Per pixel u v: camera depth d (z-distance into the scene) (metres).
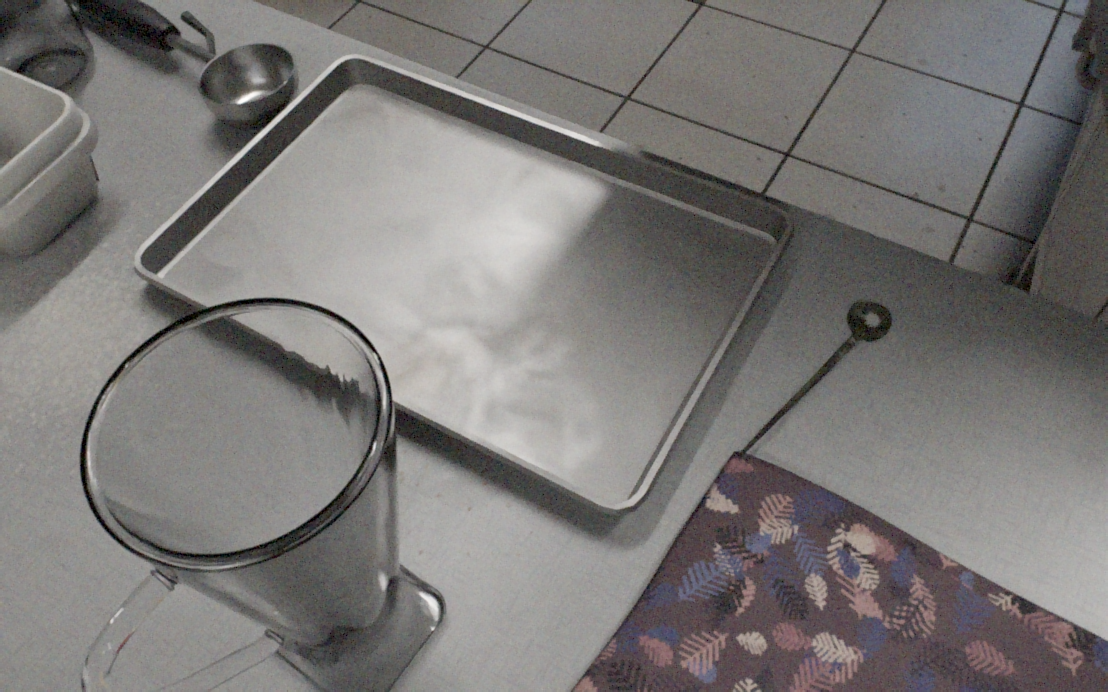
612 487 0.418
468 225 0.514
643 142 1.597
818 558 0.390
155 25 0.592
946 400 0.439
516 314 0.477
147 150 0.565
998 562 0.393
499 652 0.381
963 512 0.407
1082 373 0.444
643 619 0.377
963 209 1.474
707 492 0.413
